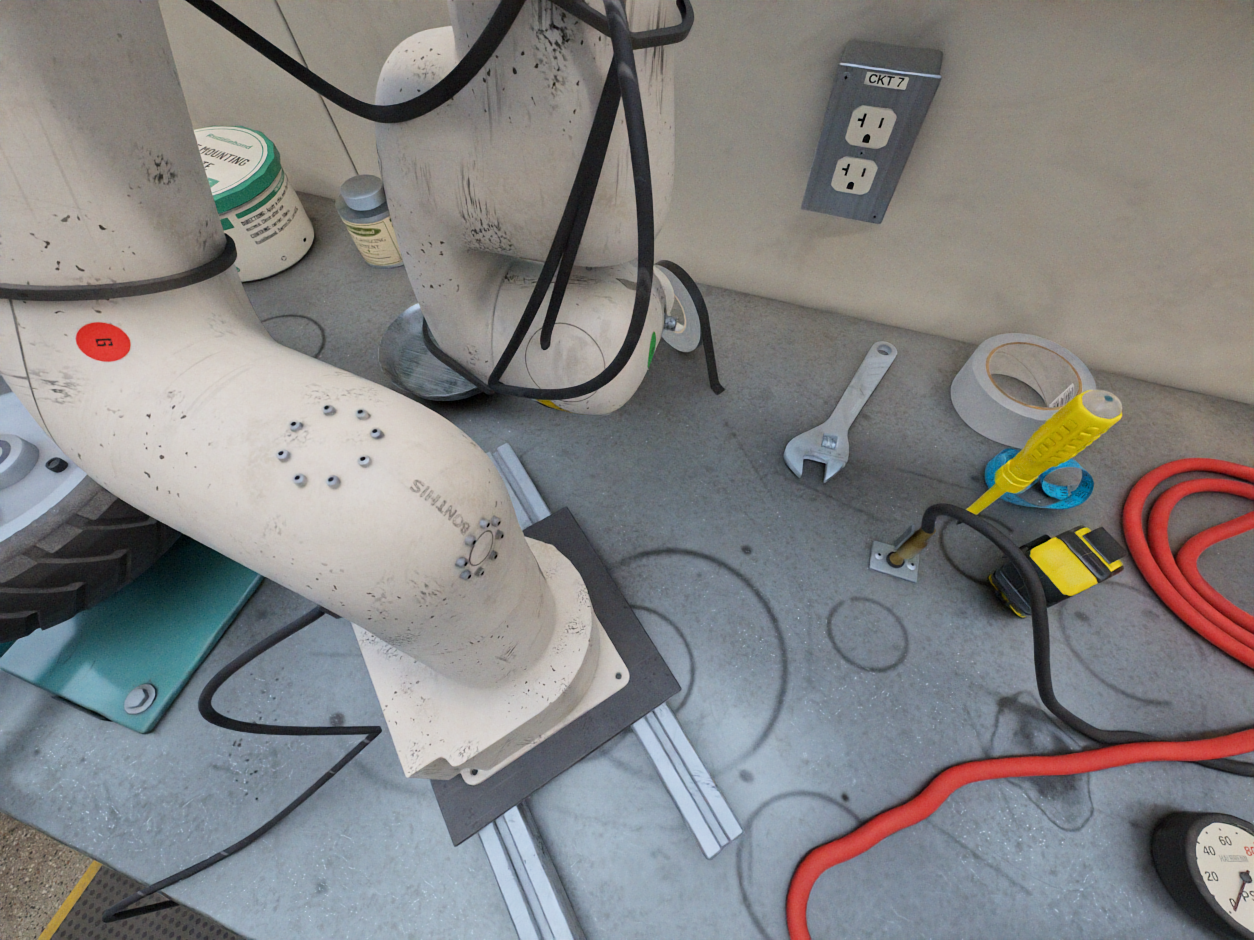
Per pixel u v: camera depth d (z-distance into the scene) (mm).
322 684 435
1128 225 470
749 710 420
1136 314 529
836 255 582
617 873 370
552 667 331
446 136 201
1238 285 481
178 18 619
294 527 162
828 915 357
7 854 1137
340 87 620
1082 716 415
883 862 371
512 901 339
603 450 544
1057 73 406
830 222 555
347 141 679
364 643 340
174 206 186
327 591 173
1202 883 340
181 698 432
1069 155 444
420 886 368
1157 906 358
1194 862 345
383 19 540
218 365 184
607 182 204
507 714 318
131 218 175
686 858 374
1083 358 585
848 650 442
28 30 143
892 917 356
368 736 371
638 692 393
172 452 172
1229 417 551
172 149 182
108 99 161
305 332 633
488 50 166
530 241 226
